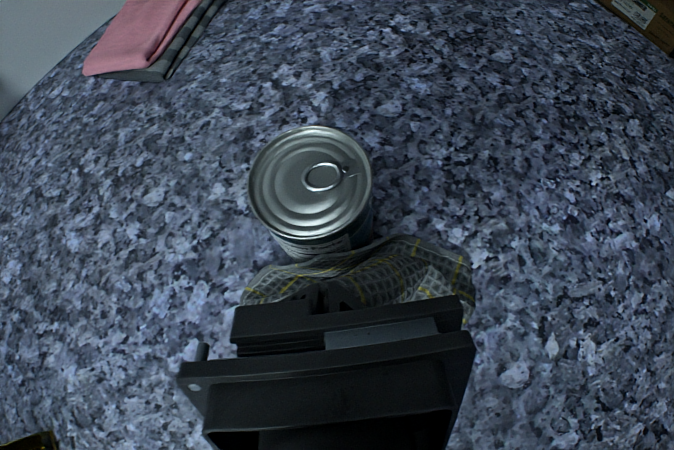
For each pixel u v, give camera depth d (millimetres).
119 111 401
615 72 336
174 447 269
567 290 272
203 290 312
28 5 366
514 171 312
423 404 101
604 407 235
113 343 306
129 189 359
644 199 286
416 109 346
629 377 238
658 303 253
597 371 246
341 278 207
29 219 369
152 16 426
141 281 322
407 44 376
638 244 273
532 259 285
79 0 421
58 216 363
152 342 302
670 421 217
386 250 288
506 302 277
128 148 378
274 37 405
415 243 292
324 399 108
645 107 317
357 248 254
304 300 140
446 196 313
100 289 325
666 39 604
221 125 369
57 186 378
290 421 103
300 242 207
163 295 315
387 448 100
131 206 351
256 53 399
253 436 144
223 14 435
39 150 405
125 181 363
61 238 352
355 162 213
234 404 109
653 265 265
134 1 460
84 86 431
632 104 320
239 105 375
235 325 133
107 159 378
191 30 415
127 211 350
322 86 369
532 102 334
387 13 398
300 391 111
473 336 272
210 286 313
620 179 296
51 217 364
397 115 346
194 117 378
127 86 414
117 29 429
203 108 381
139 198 353
